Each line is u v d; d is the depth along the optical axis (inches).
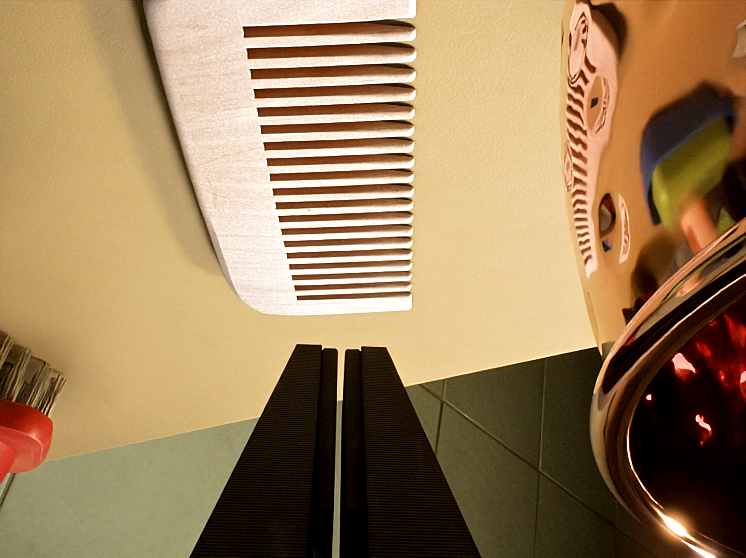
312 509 2.78
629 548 44.08
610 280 2.44
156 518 22.34
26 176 8.66
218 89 6.61
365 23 6.23
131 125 7.70
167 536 22.46
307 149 7.20
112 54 6.97
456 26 6.14
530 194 7.57
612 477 2.65
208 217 8.11
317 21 6.06
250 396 12.49
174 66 6.46
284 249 8.44
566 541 39.11
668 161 2.07
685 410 3.62
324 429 3.24
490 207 7.82
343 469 3.02
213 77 6.51
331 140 7.25
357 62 6.39
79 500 20.77
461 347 10.16
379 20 6.21
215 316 10.55
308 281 8.95
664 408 3.47
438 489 2.83
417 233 8.36
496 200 7.72
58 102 7.60
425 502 2.75
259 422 3.20
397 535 2.58
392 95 6.70
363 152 7.25
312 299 9.27
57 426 15.08
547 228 7.94
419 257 8.70
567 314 9.15
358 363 3.79
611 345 2.55
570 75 2.85
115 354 12.03
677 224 2.03
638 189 2.21
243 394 12.47
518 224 7.97
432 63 6.47
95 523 20.94
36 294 10.86
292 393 3.44
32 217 9.31
